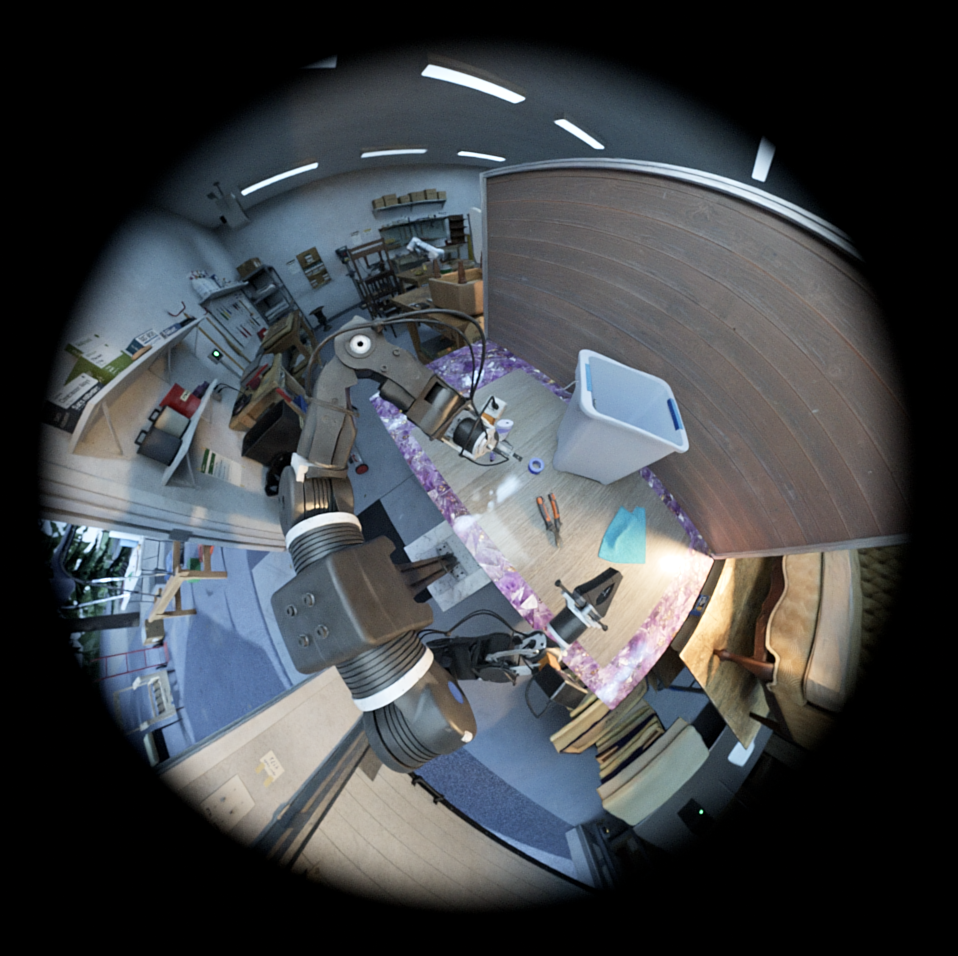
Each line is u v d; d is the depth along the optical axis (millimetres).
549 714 734
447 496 643
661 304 281
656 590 460
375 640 108
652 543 529
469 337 1010
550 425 737
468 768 538
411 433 751
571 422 506
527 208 303
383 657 117
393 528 1334
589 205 203
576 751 401
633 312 359
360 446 1645
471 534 591
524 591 514
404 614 167
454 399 255
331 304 2978
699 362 288
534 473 651
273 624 970
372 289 3282
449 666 199
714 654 301
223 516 523
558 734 435
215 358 584
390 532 1323
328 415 172
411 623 165
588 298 437
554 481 645
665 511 568
